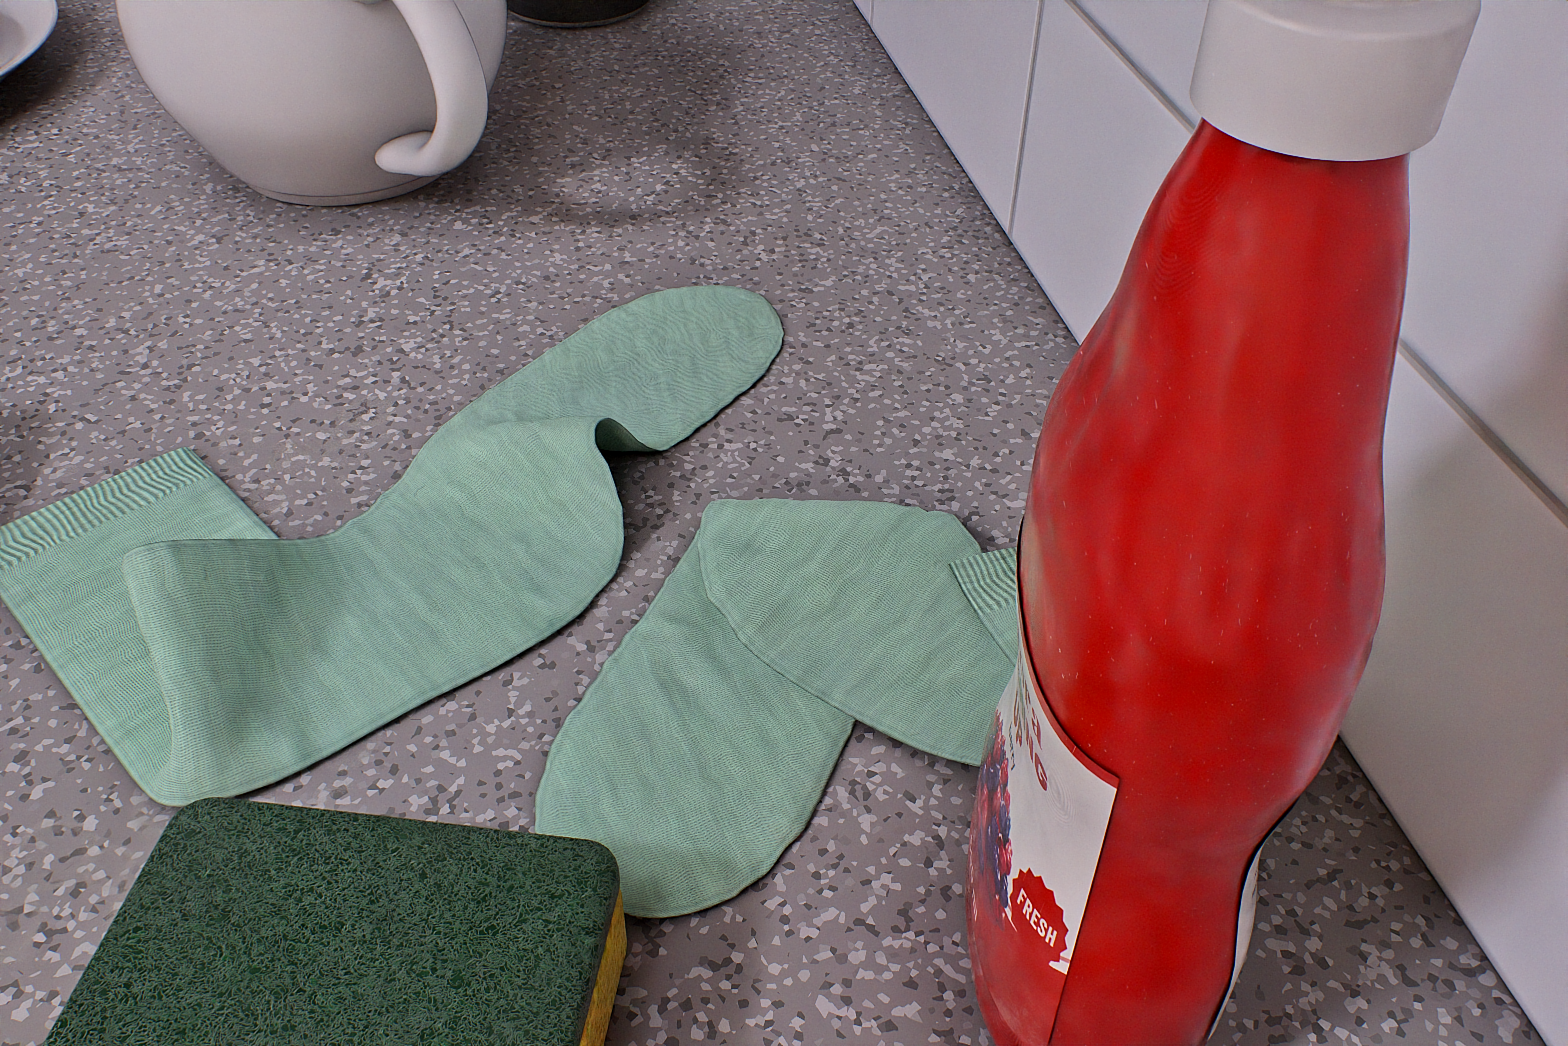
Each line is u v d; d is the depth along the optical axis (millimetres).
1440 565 301
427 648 365
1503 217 268
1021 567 241
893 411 449
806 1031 290
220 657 340
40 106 602
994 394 456
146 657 362
